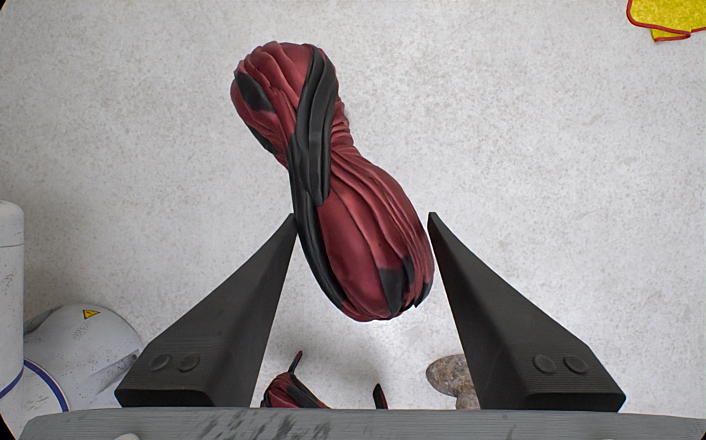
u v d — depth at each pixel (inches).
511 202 17.42
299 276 17.40
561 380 2.45
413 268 5.44
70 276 17.06
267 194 17.04
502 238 17.55
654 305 18.07
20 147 16.50
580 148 17.31
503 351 2.79
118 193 16.82
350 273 5.15
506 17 16.71
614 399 2.40
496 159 17.23
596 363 2.58
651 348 18.25
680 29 16.60
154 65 16.40
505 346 2.79
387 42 16.64
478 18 16.68
